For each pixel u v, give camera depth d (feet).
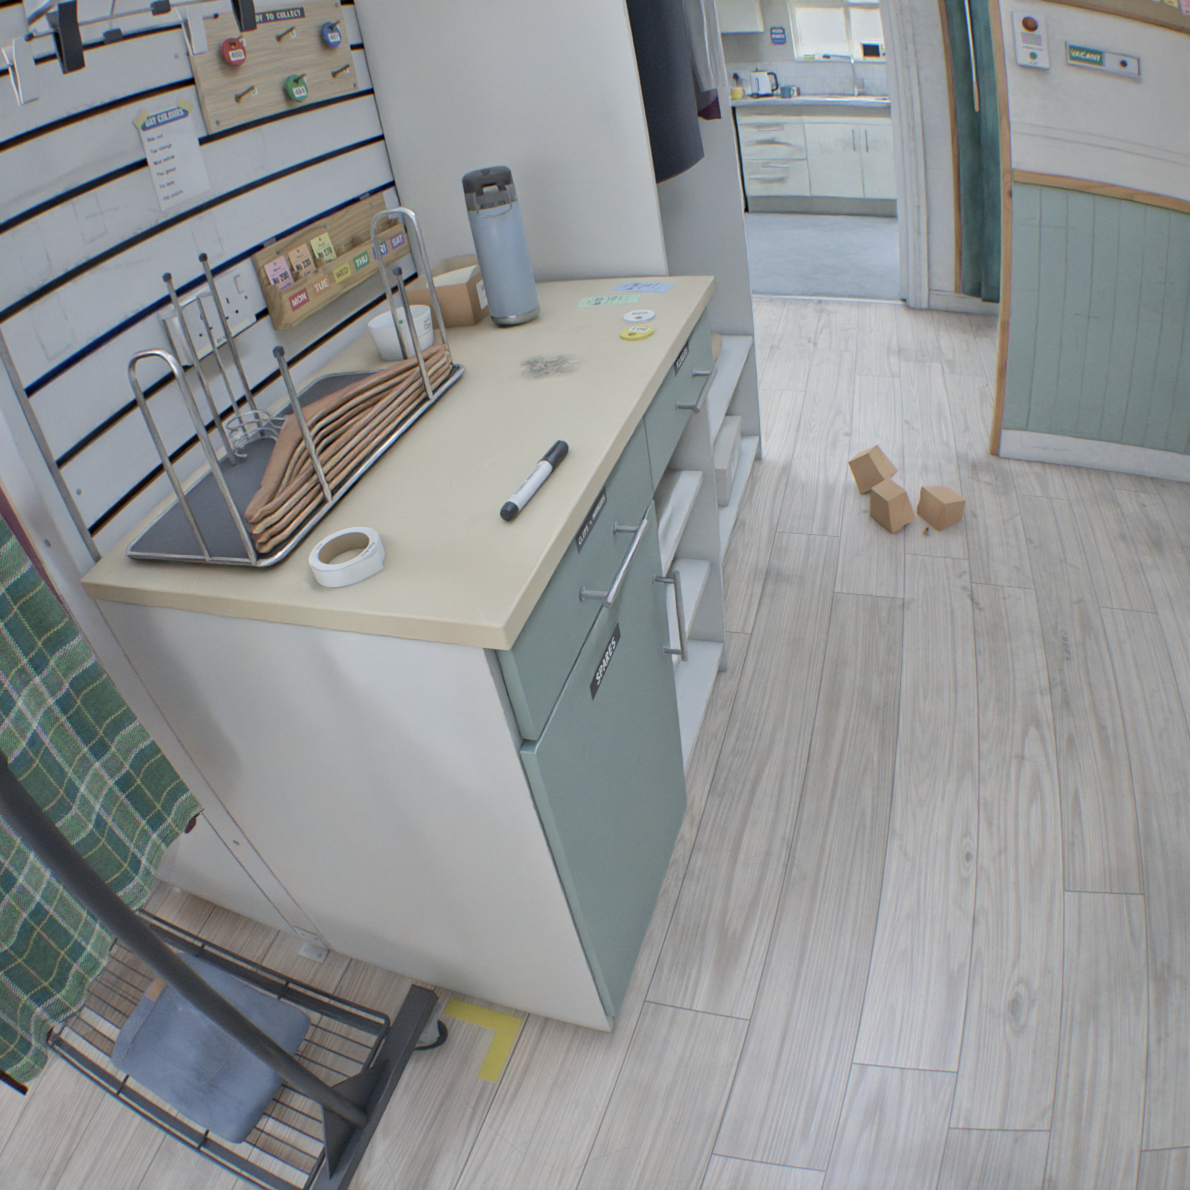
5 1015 1.964
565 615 2.652
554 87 3.770
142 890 2.626
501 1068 3.955
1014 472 7.483
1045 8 4.506
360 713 2.687
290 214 3.661
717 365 6.964
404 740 2.701
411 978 4.478
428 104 4.023
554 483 2.651
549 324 3.922
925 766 5.024
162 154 2.763
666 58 3.835
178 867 4.826
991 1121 3.133
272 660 2.670
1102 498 6.918
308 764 3.072
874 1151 3.200
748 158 16.548
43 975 2.143
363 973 4.537
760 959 4.232
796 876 4.608
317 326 4.049
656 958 4.362
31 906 2.135
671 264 7.219
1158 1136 2.677
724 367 6.910
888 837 4.675
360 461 2.929
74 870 1.840
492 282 3.829
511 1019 4.190
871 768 5.110
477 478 2.767
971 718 5.242
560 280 4.600
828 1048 3.722
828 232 15.534
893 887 4.398
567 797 2.832
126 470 2.990
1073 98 5.003
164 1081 3.331
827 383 9.561
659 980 4.249
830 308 11.682
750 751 5.423
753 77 15.745
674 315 3.760
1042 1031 3.431
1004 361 7.071
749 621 6.432
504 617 2.153
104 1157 3.516
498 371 3.520
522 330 3.916
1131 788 4.444
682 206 6.783
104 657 3.186
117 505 3.019
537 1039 4.072
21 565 2.086
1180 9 3.766
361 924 4.123
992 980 3.766
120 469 2.957
